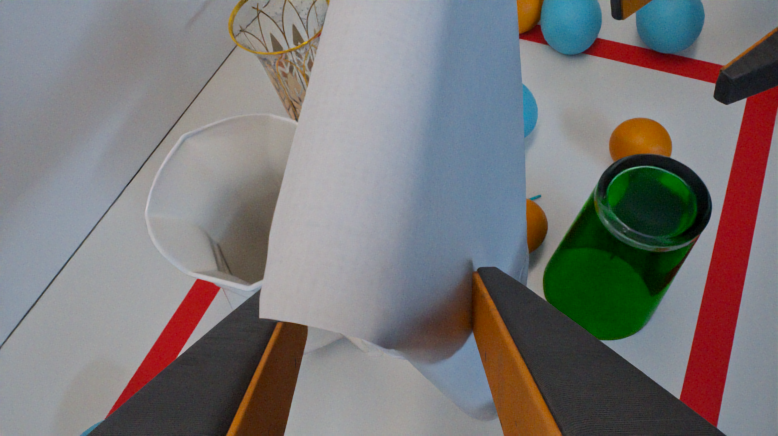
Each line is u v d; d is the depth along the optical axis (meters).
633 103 0.527
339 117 0.075
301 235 0.070
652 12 0.519
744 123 0.500
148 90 0.545
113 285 0.505
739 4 0.572
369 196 0.072
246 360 0.077
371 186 0.072
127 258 0.517
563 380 0.068
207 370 0.075
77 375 0.465
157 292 0.495
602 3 0.599
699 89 0.525
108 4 0.473
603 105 0.531
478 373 0.149
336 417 0.420
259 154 0.363
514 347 0.079
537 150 0.516
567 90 0.546
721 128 0.501
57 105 0.461
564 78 0.554
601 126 0.519
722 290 0.428
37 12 0.420
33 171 0.461
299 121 0.081
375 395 0.424
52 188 0.483
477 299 0.107
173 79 0.571
